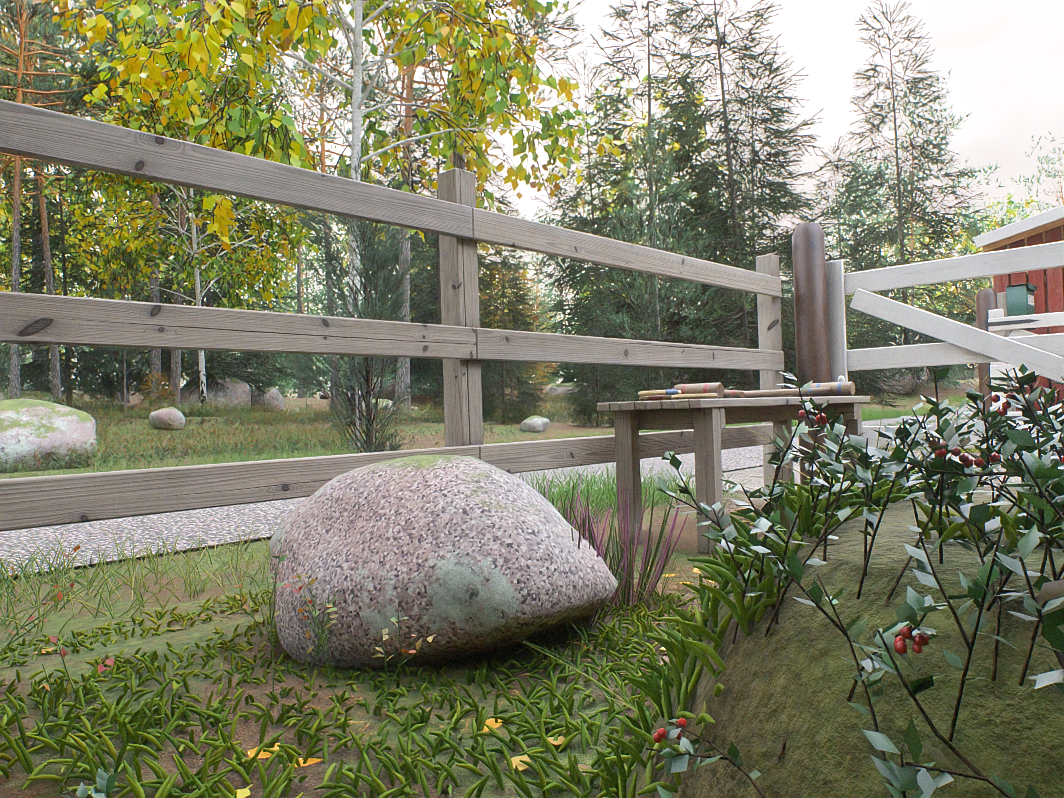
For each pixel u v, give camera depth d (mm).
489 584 1229
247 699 1163
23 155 1393
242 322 1668
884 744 372
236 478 1647
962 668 414
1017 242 6343
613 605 1639
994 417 626
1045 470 353
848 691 488
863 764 462
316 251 16733
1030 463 365
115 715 1091
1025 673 417
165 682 1214
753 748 545
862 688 482
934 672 457
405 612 1243
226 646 1439
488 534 1274
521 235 2312
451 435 2183
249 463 1670
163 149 1559
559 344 2421
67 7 12639
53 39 18168
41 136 1402
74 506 1421
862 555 585
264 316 1706
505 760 933
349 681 1244
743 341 23220
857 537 636
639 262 2750
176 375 20166
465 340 2135
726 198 23899
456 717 1071
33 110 1395
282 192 1747
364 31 16062
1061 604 439
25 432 7606
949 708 437
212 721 1076
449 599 1233
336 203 1849
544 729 983
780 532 648
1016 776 398
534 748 966
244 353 26910
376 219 1934
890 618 501
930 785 322
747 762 545
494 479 1419
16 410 7791
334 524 1433
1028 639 435
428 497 1357
